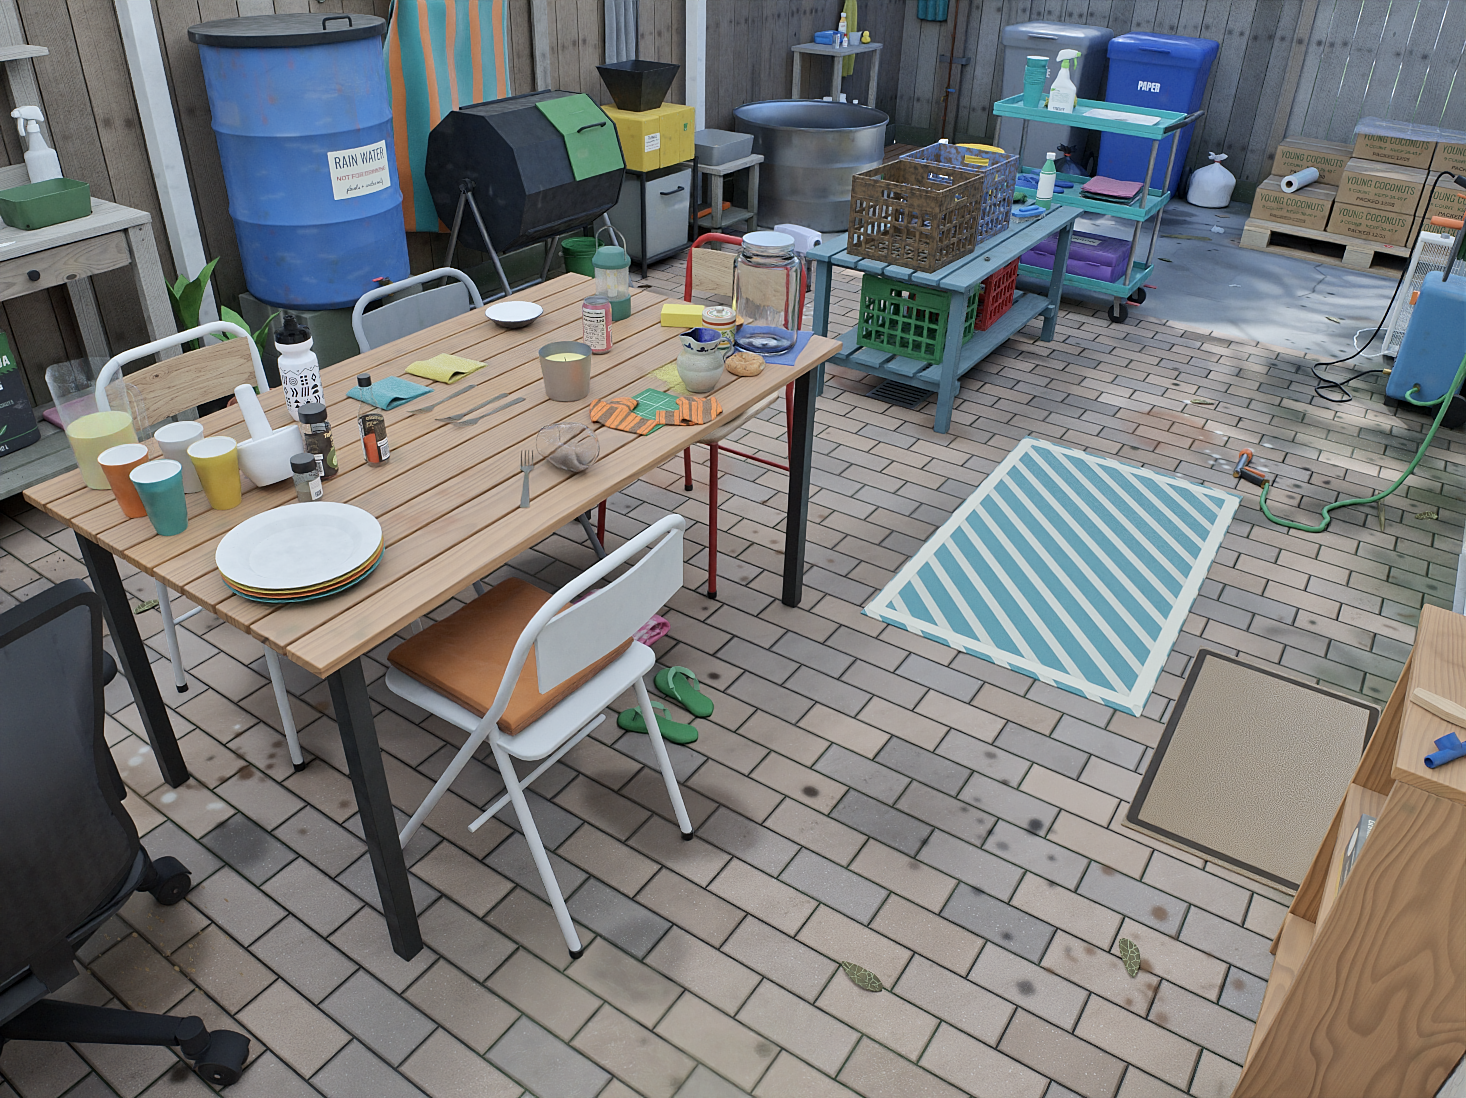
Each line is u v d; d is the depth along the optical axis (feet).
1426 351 12.819
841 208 18.978
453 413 7.048
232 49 10.234
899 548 10.294
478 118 12.654
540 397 7.284
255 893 6.668
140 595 9.355
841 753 7.891
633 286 16.515
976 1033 5.972
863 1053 5.859
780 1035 5.945
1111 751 7.957
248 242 11.434
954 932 6.559
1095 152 23.397
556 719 5.933
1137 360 14.486
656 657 8.801
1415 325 12.775
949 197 11.324
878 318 13.306
